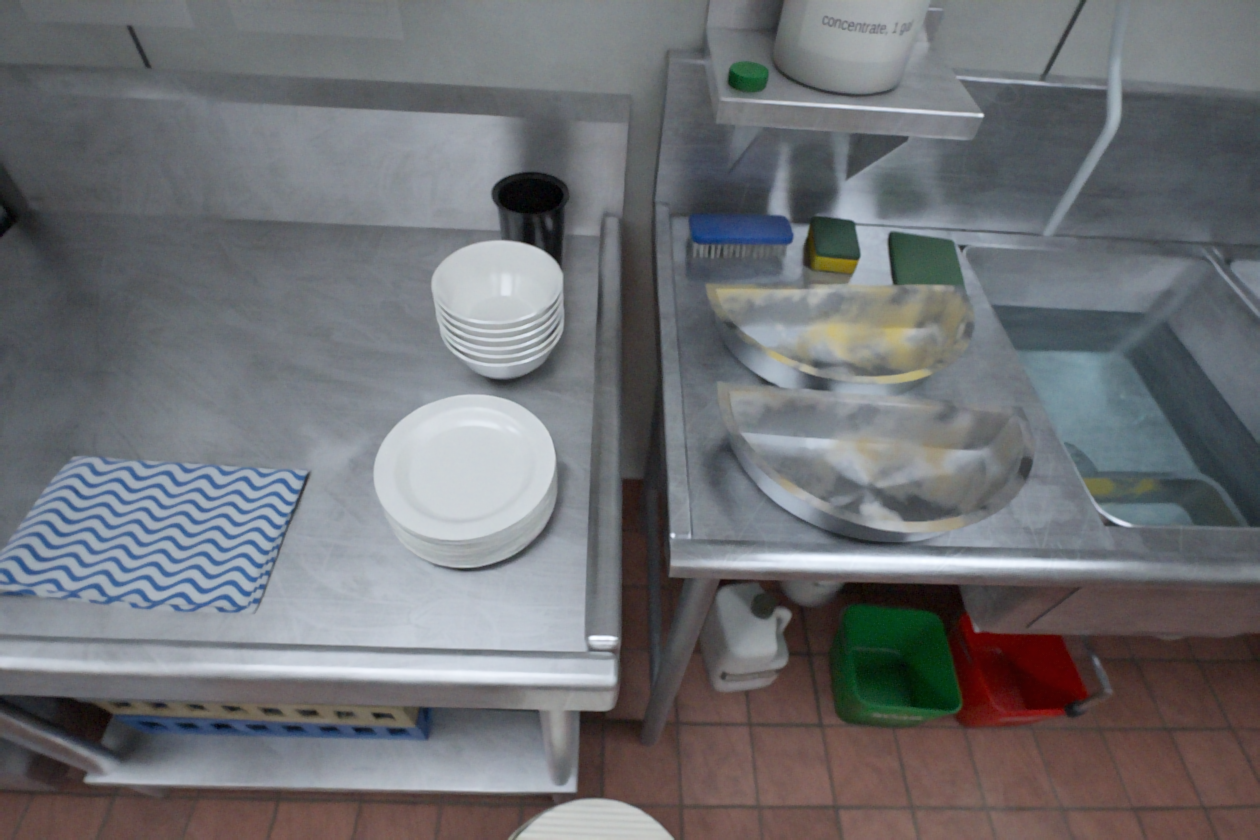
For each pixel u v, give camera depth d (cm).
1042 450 76.6
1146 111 89.7
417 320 89.5
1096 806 134.6
